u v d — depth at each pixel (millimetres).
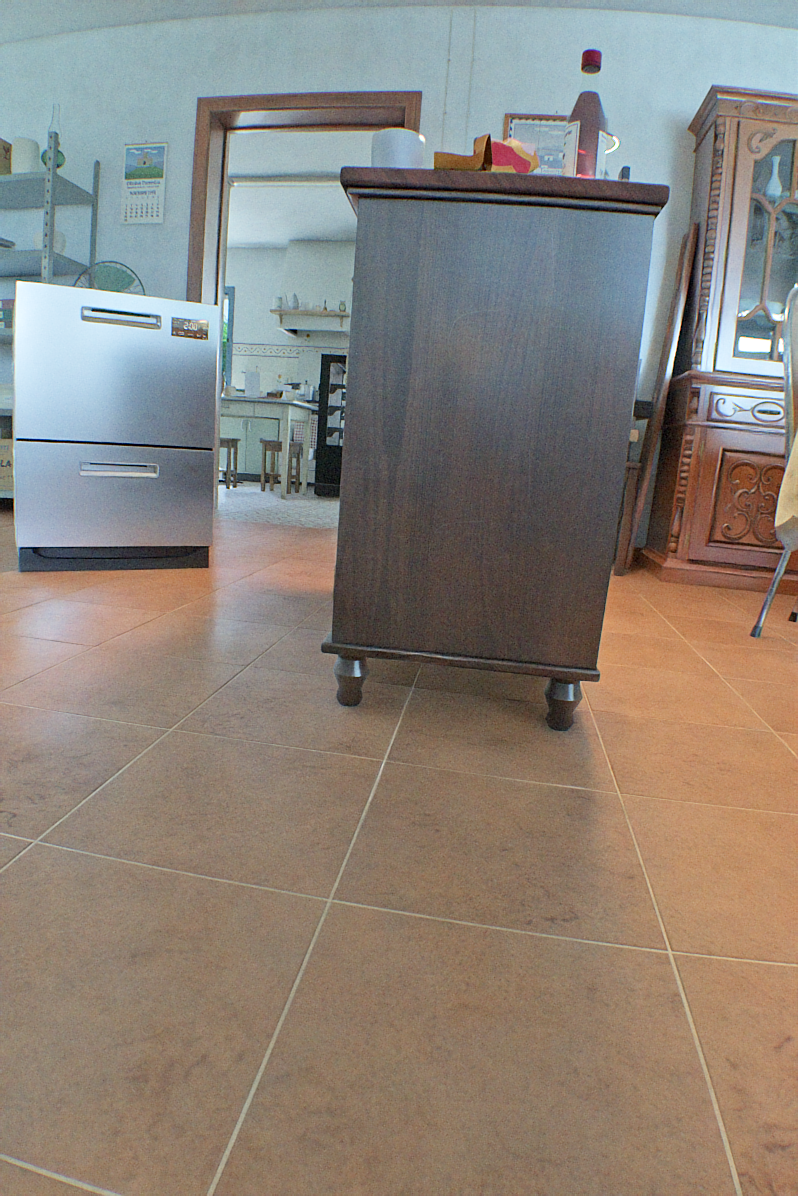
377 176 981
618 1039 529
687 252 2815
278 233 6858
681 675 1540
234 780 914
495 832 835
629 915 691
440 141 3071
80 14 3052
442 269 1017
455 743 1086
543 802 918
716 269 2647
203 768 940
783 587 2753
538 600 1104
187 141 3254
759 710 1340
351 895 696
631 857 799
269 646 1524
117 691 1193
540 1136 440
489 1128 445
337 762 989
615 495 1056
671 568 2815
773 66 2752
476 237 1002
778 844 840
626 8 2788
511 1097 472
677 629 1990
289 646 1536
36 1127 411
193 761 958
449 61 2986
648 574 3003
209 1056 488
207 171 3271
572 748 1100
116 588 1969
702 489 2730
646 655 1685
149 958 583
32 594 1826
